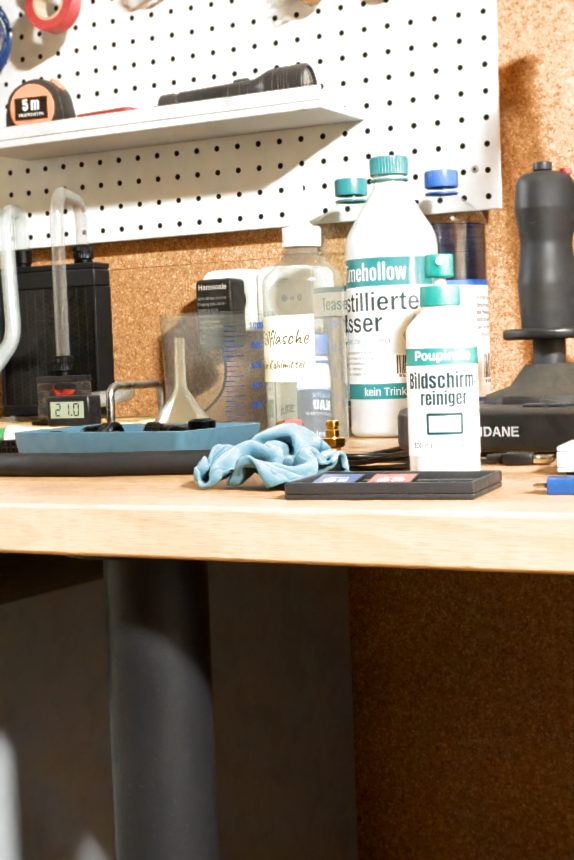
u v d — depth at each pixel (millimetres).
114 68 1611
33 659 1008
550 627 1437
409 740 1518
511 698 1462
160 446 1087
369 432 1269
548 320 1050
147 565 806
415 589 1504
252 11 1525
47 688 1022
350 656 1452
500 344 1443
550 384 1047
